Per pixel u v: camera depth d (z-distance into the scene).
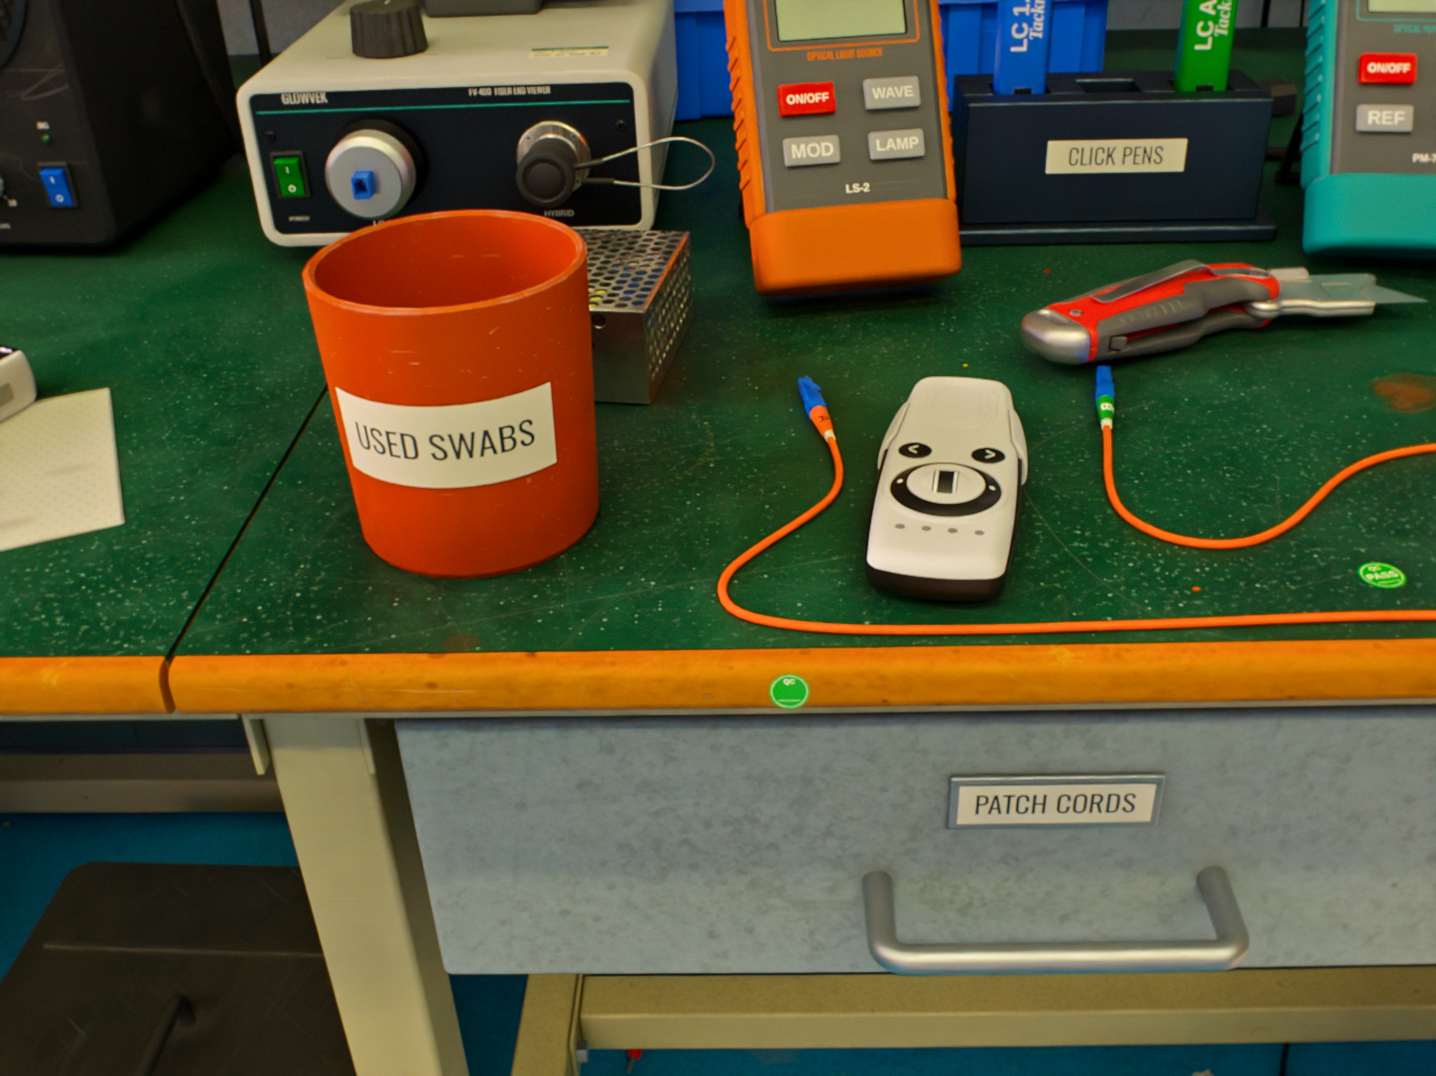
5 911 1.259
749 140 0.556
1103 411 0.484
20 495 0.467
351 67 0.610
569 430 0.410
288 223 0.630
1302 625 0.385
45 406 0.524
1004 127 0.612
